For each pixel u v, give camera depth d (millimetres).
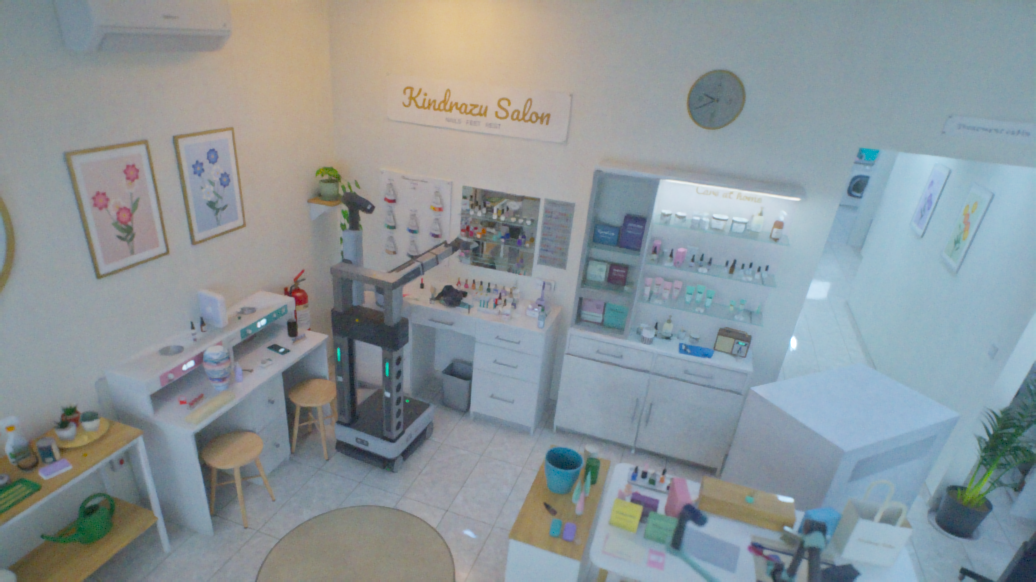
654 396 4045
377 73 4091
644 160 3738
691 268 3910
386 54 4013
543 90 3759
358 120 4288
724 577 2410
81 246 2773
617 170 3579
